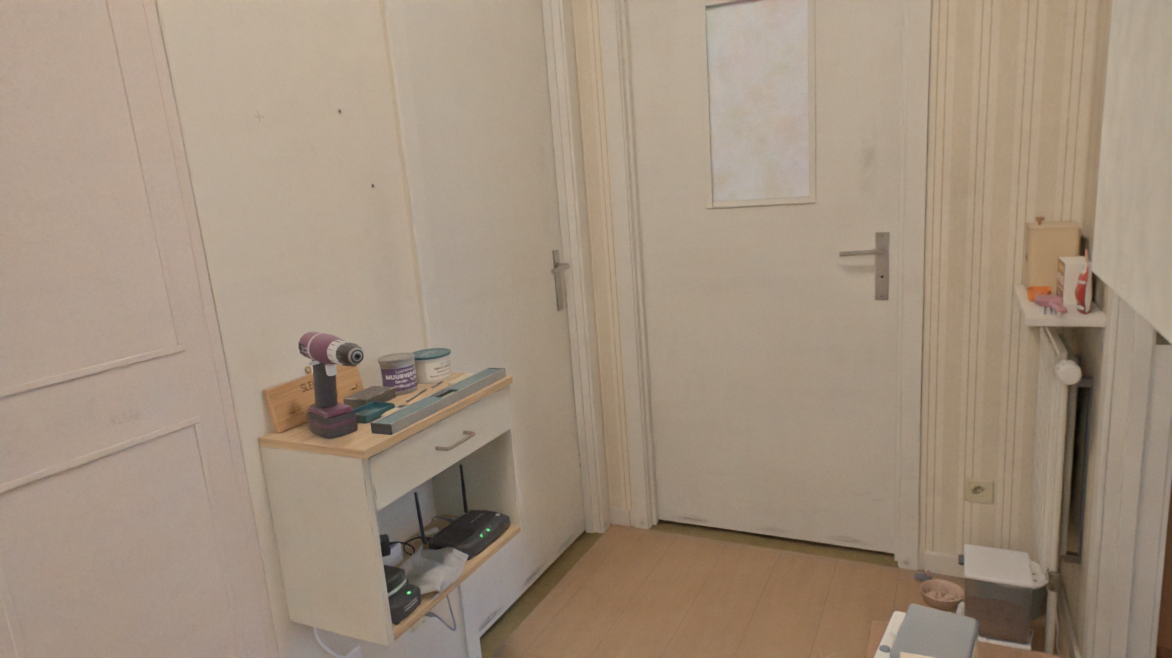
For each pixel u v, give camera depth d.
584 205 2.630
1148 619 1.651
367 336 1.691
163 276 1.256
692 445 2.774
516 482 1.795
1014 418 2.219
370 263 1.694
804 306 2.475
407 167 1.783
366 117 1.670
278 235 1.463
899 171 2.258
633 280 2.658
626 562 2.630
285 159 1.474
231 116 1.363
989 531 2.324
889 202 2.289
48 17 1.093
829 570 2.480
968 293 2.197
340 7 1.593
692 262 2.611
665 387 2.769
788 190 2.430
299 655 1.542
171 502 1.281
